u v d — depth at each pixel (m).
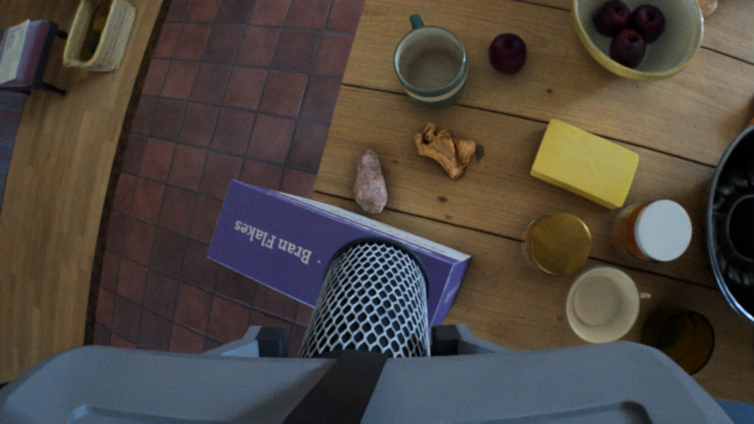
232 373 0.119
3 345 1.807
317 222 0.336
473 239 0.575
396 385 0.116
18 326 1.772
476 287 0.570
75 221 1.689
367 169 0.577
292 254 0.339
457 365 0.127
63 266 1.695
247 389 0.111
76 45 1.631
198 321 1.503
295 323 1.418
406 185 0.600
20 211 1.807
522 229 0.562
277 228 0.343
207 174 1.533
